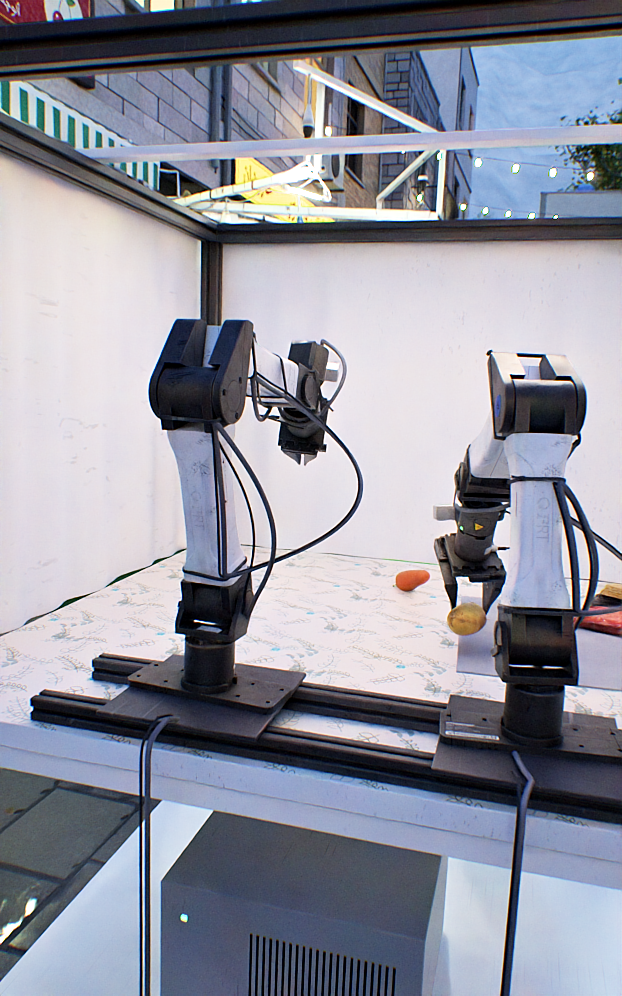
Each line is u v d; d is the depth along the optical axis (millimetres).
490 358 921
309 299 1804
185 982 1144
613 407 1661
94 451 1435
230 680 934
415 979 1040
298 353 1127
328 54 739
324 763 827
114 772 900
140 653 1160
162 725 823
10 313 1177
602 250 1618
